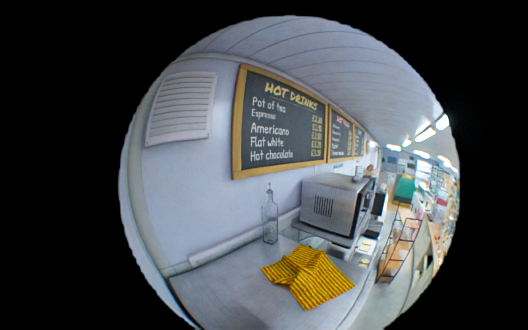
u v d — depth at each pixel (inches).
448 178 179.40
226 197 22.76
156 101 8.49
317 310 12.97
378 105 37.85
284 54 17.45
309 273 18.74
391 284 60.75
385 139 136.17
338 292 15.55
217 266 19.46
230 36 8.54
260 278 18.54
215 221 21.64
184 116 13.18
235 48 13.17
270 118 26.07
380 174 272.61
